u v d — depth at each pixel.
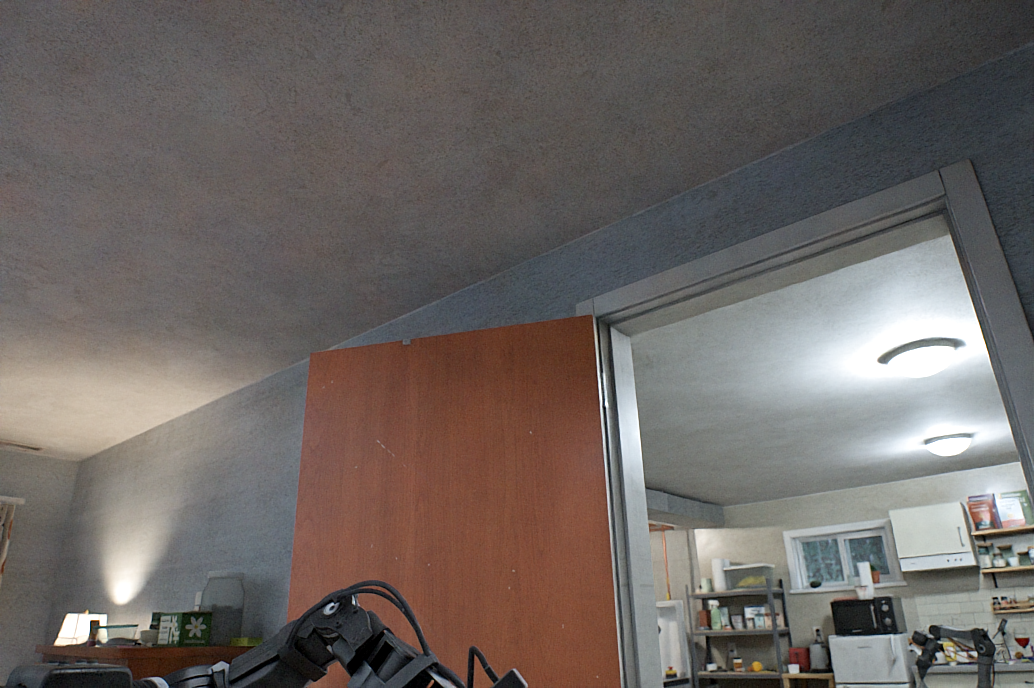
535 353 1.731
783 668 5.484
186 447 3.165
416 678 0.726
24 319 2.276
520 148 1.542
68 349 2.525
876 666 4.697
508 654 1.481
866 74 1.346
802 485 5.487
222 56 1.263
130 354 2.587
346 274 2.059
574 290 1.858
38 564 3.802
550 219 1.814
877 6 1.191
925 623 5.057
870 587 5.163
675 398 3.268
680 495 5.717
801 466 4.803
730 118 1.464
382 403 1.794
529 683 1.448
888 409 3.553
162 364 2.690
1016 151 1.232
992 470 5.058
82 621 2.965
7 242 1.827
